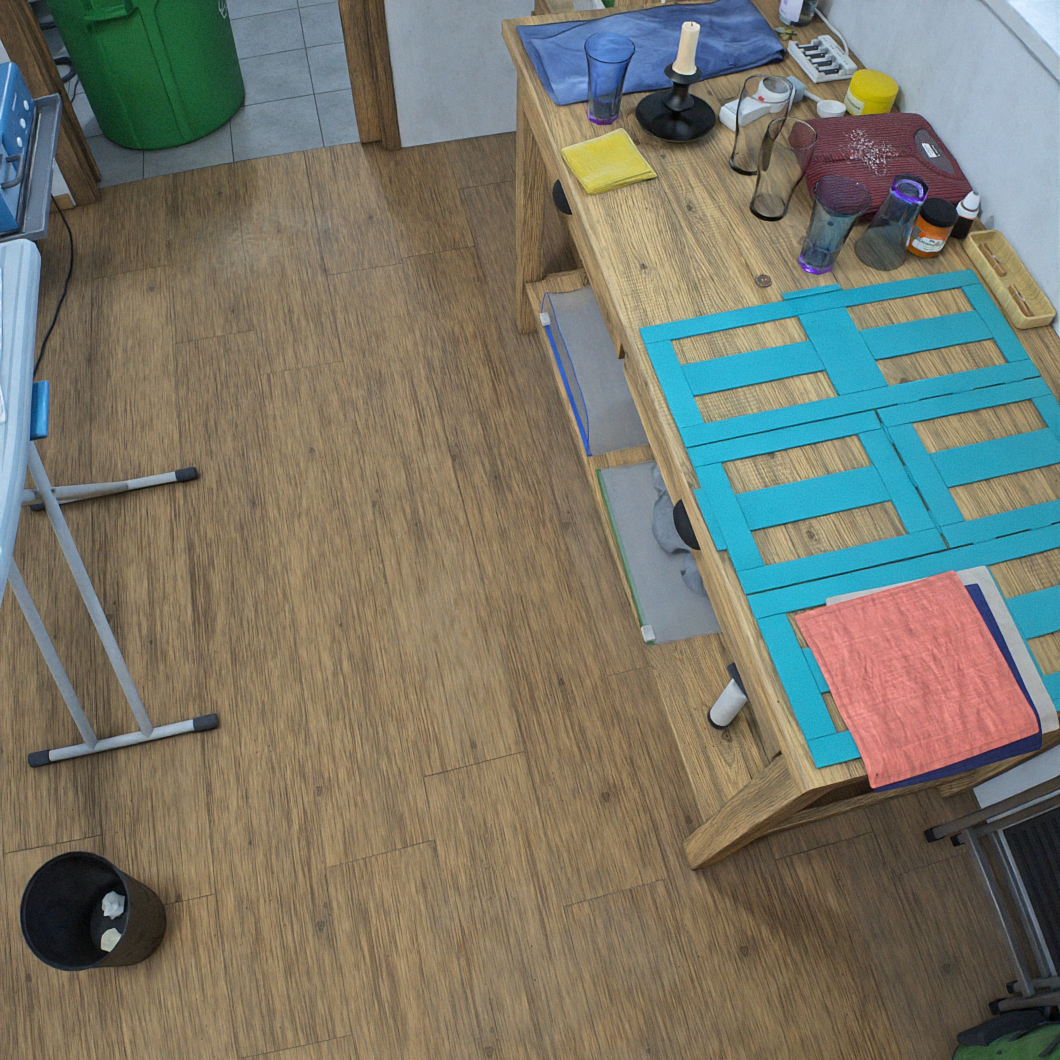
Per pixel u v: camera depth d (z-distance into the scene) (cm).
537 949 172.6
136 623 203.5
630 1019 166.9
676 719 175.0
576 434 207.9
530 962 171.5
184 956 169.9
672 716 175.3
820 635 110.6
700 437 124.9
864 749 103.5
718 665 180.7
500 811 185.0
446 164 281.2
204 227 265.4
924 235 139.9
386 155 282.7
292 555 212.8
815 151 148.9
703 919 176.0
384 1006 167.0
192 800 184.7
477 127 285.2
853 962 172.4
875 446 124.8
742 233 145.3
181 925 172.7
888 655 109.1
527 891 177.7
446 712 194.9
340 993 167.9
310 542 214.7
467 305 252.9
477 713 195.0
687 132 156.7
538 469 226.6
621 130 154.4
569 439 231.4
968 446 125.2
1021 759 157.9
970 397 129.4
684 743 172.7
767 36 167.1
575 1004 168.1
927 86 153.7
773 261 142.3
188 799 184.7
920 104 157.3
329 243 263.2
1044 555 117.4
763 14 177.4
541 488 223.8
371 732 192.4
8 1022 161.2
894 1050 164.0
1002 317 137.4
